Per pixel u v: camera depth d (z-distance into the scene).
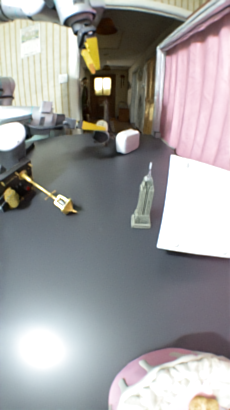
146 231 0.316
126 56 2.593
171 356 0.096
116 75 4.499
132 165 0.542
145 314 0.187
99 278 0.237
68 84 0.976
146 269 0.249
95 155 0.610
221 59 0.204
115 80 4.651
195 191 0.214
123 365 0.122
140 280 0.234
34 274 0.230
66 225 0.324
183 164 0.219
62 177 0.477
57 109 1.132
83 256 0.269
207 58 0.257
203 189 0.212
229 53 0.172
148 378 0.066
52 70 0.851
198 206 0.210
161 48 0.457
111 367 0.120
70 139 0.813
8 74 0.761
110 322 0.178
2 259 0.241
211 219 0.203
